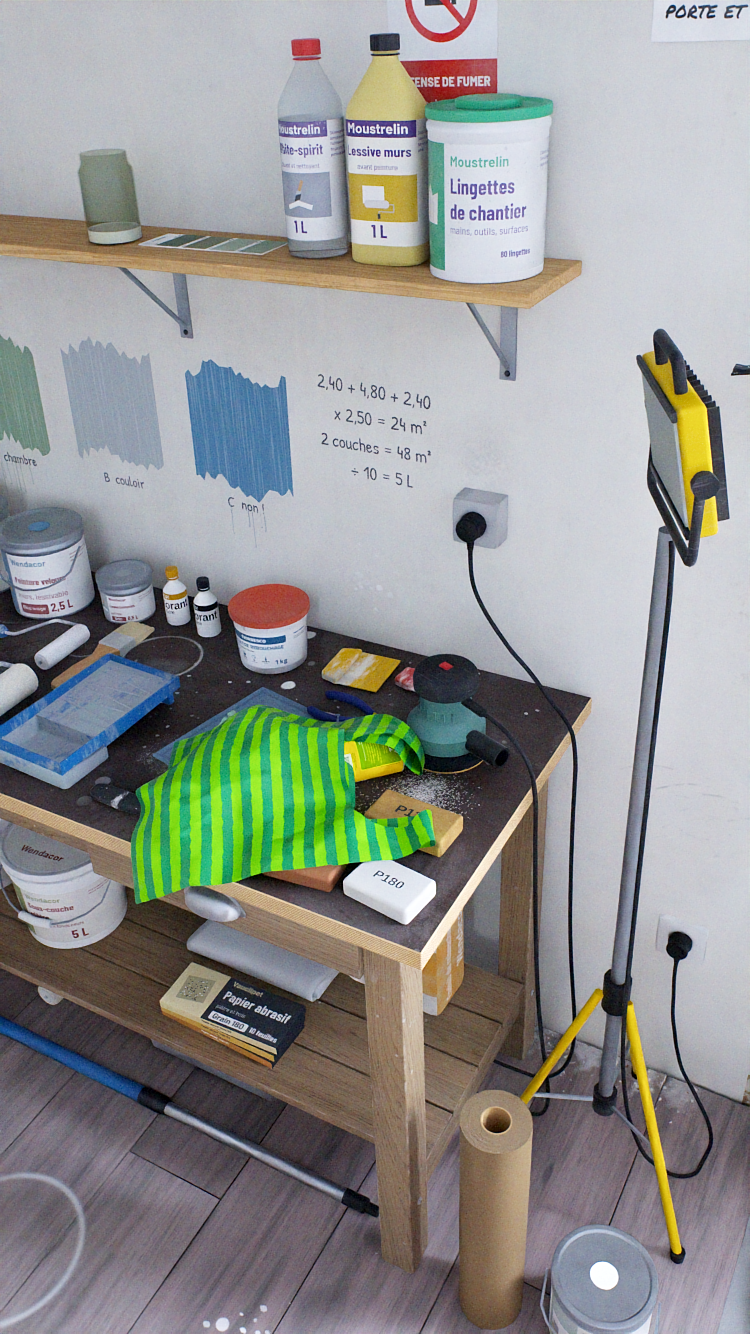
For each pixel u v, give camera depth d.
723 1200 1.888
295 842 1.444
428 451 1.692
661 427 1.231
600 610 1.683
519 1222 1.592
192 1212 1.906
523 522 1.673
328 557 1.892
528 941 1.966
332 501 1.829
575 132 1.366
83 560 2.035
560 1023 2.190
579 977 2.099
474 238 1.325
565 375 1.526
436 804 1.554
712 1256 1.809
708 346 1.414
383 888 1.381
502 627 1.787
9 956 2.125
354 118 1.370
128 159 1.697
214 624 1.950
